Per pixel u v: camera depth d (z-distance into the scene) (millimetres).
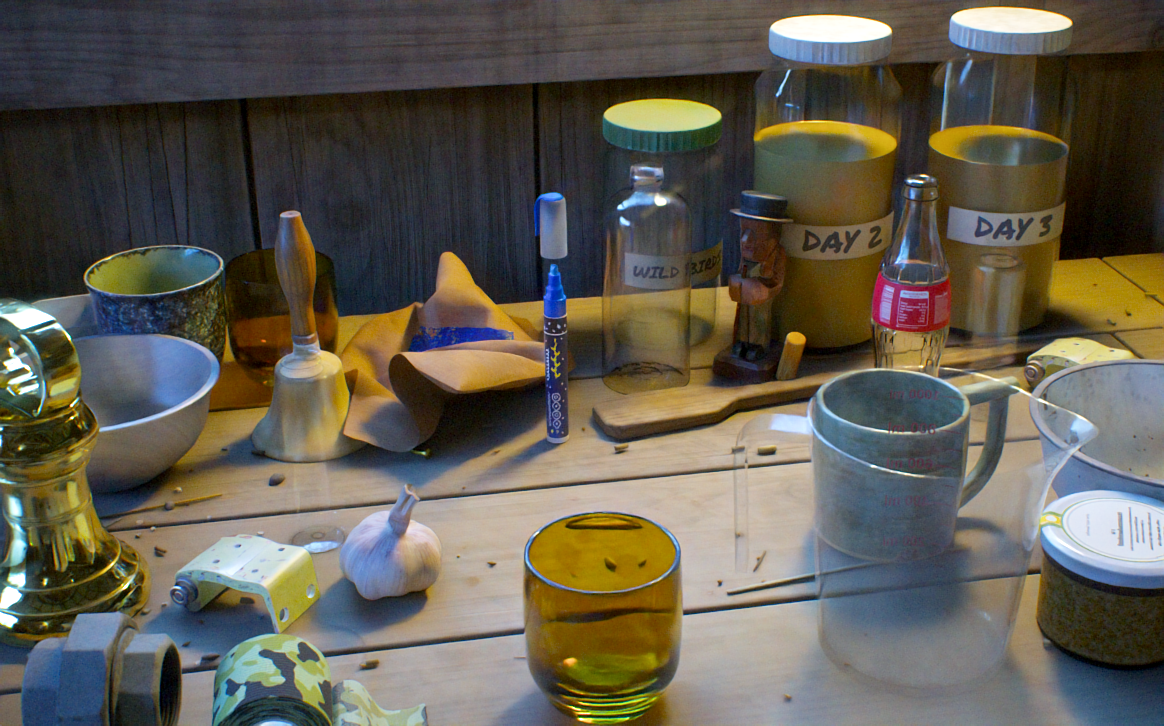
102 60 1112
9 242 1243
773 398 1072
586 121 1298
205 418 976
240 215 1272
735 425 1047
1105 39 1263
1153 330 1193
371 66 1153
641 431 1028
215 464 998
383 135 1267
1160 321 1210
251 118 1239
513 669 794
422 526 859
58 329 768
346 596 857
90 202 1243
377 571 831
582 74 1187
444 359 1001
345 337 1185
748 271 1085
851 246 1115
